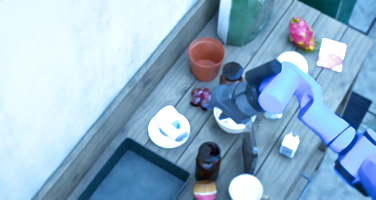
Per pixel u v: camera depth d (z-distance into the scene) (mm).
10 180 1507
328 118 1510
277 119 1969
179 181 1843
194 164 1878
